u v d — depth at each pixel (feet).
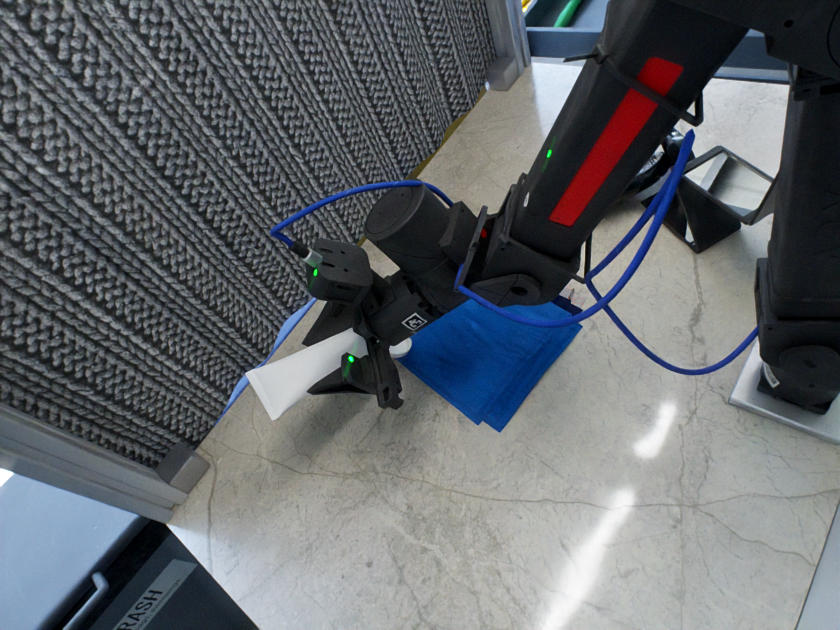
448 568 1.582
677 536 1.438
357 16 2.097
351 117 2.261
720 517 1.430
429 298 1.452
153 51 1.559
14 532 3.083
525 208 1.110
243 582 1.762
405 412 1.928
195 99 1.707
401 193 1.347
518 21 2.681
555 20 3.418
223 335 2.091
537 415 1.761
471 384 1.870
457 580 1.555
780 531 1.369
